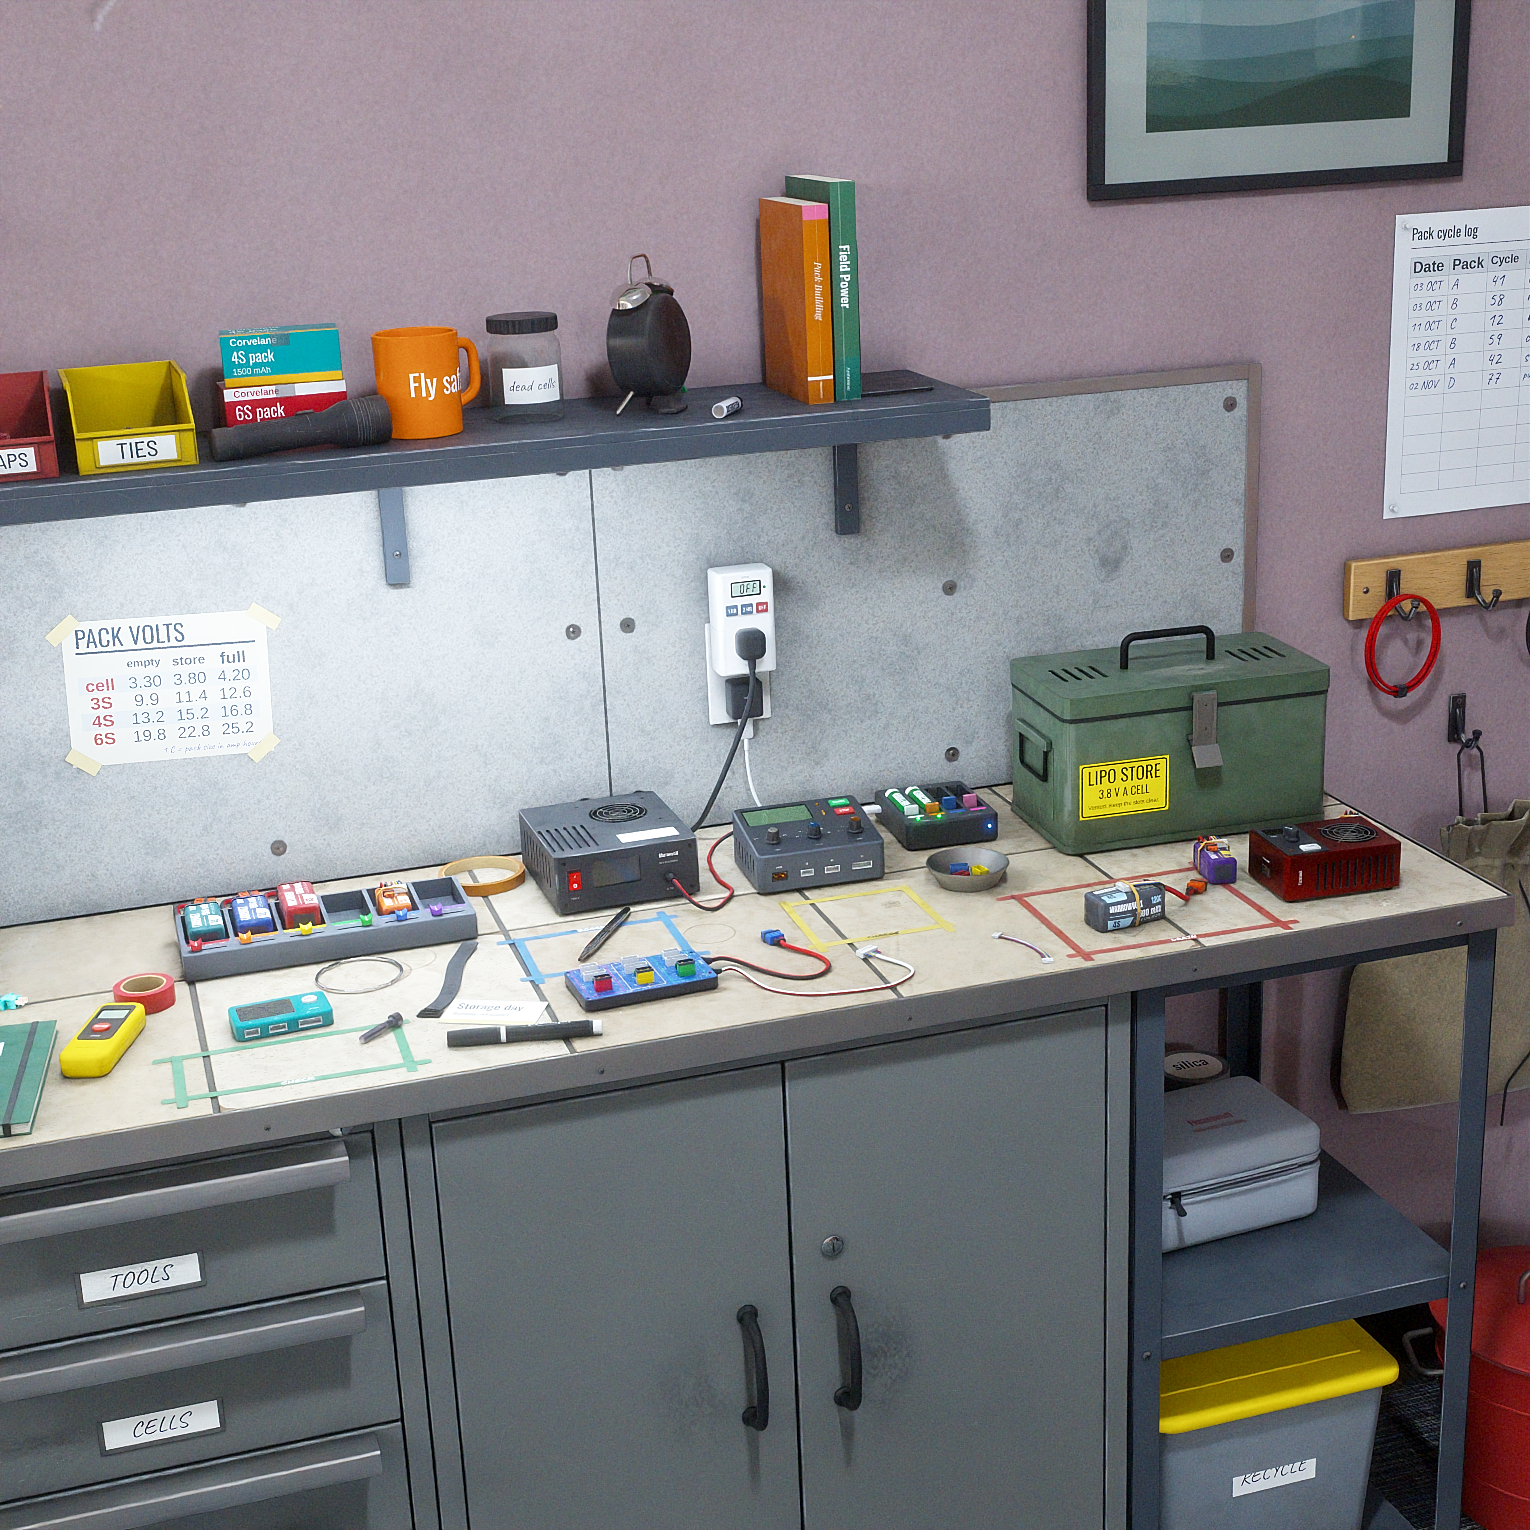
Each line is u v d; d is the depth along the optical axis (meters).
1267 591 2.678
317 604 2.334
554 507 2.381
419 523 2.342
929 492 2.504
